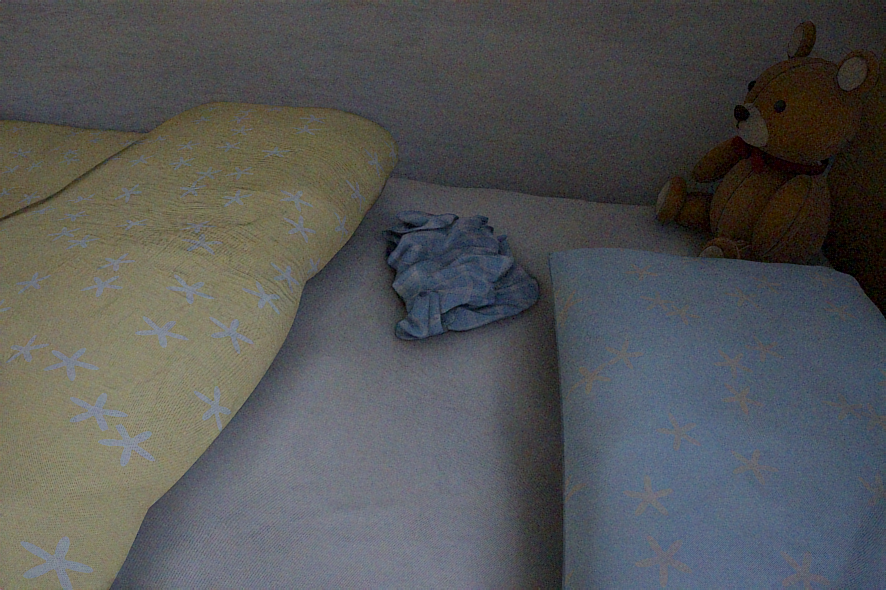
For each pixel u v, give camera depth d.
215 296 0.509
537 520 0.458
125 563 0.429
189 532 0.457
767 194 0.638
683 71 0.771
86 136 0.885
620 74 0.792
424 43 0.819
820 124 0.557
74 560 0.348
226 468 0.510
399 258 0.683
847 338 0.460
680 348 0.458
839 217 0.758
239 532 0.463
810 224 0.632
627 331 0.478
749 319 0.484
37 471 0.363
